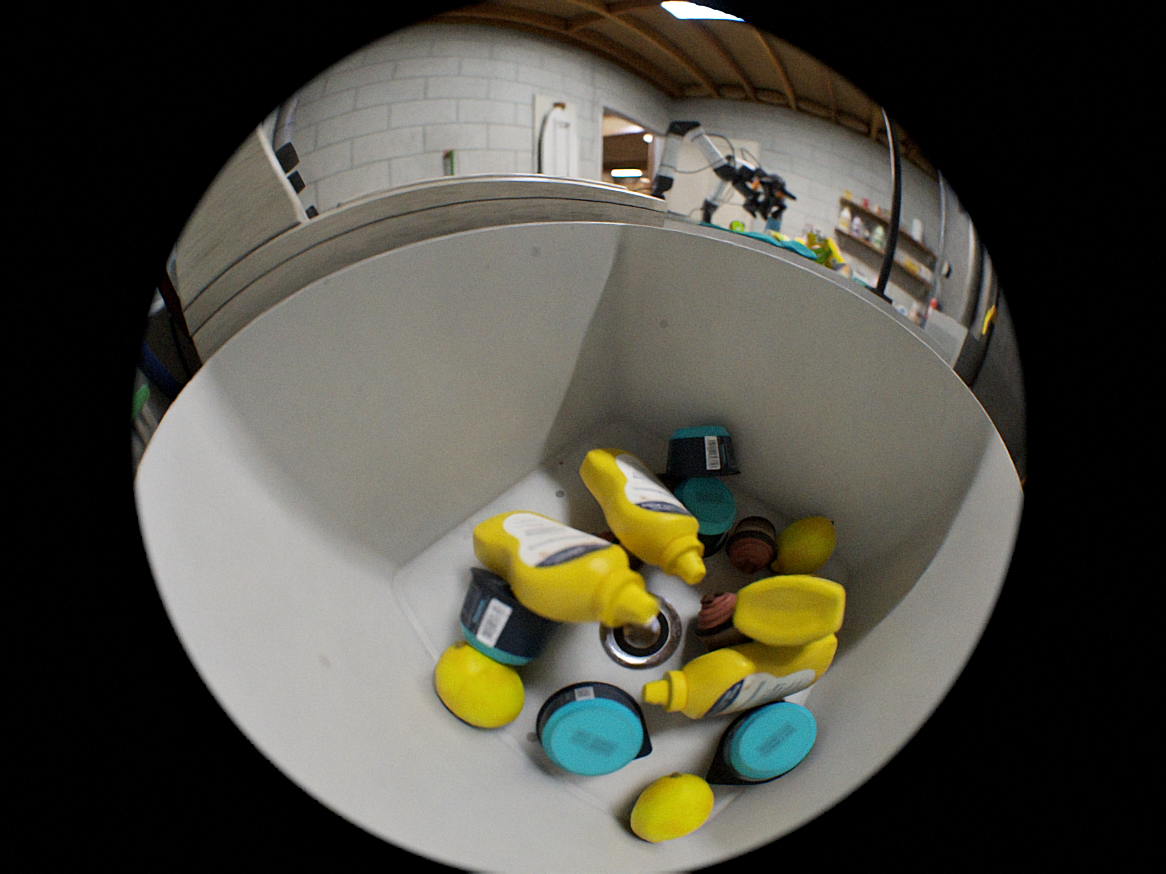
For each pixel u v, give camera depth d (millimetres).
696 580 191
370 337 155
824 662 119
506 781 82
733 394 307
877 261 1011
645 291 323
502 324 238
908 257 693
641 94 1033
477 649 168
